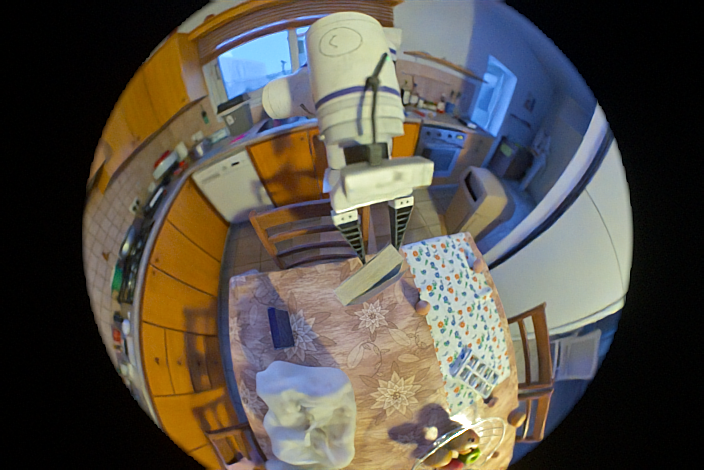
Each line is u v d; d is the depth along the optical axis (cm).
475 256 50.5
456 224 124.1
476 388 24.2
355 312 41.7
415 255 51.2
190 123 68.0
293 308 41.6
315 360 33.7
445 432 16.2
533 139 163.2
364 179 12.1
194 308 65.8
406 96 112.4
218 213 121.9
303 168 116.5
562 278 31.5
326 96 10.7
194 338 53.5
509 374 23.0
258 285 44.7
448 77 96.3
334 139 13.4
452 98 120.8
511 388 18.8
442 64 81.6
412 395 27.2
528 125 118.0
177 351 32.8
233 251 135.4
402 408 25.0
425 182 14.2
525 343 29.2
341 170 12.5
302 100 19.8
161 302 36.6
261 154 93.4
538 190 180.8
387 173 12.3
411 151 125.6
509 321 38.2
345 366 33.2
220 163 83.0
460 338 35.4
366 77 9.1
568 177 23.0
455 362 31.3
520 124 137.9
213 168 82.9
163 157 50.5
